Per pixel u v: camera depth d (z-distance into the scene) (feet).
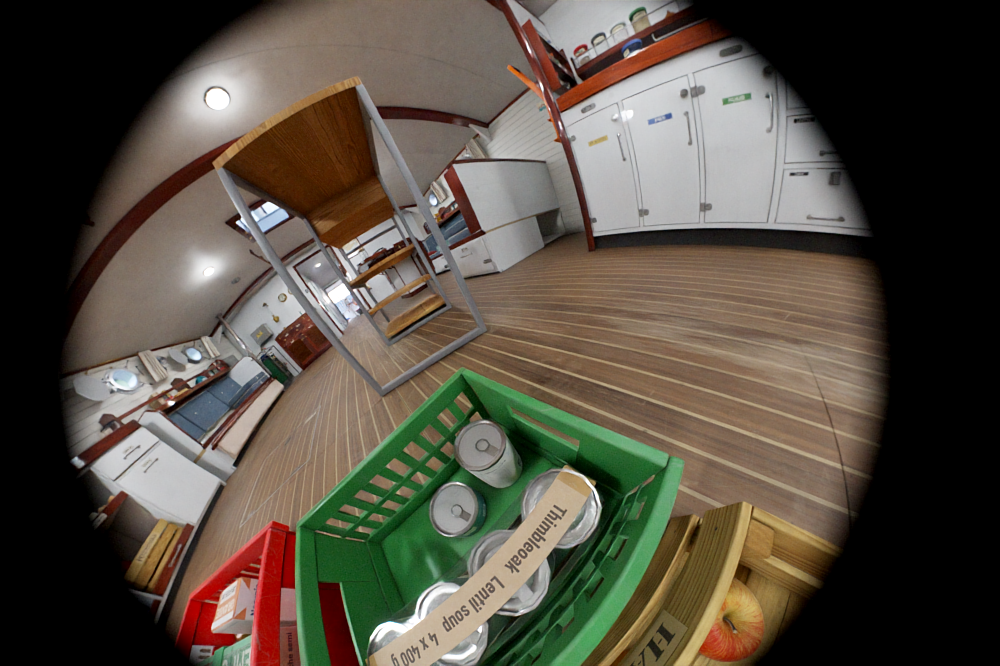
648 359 0.973
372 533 0.713
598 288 1.955
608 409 0.896
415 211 11.217
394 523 0.783
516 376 1.454
